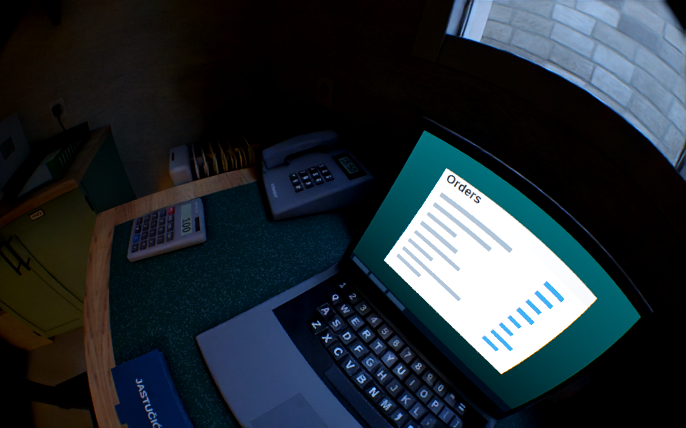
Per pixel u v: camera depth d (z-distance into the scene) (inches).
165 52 19.95
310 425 5.91
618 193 5.61
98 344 5.23
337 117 22.77
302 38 22.63
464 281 7.67
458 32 10.79
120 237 9.99
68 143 11.06
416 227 8.94
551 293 5.31
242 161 32.78
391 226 9.76
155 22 15.51
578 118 6.52
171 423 4.29
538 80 7.54
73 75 10.66
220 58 26.57
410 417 6.55
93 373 4.10
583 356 4.02
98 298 6.79
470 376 7.36
